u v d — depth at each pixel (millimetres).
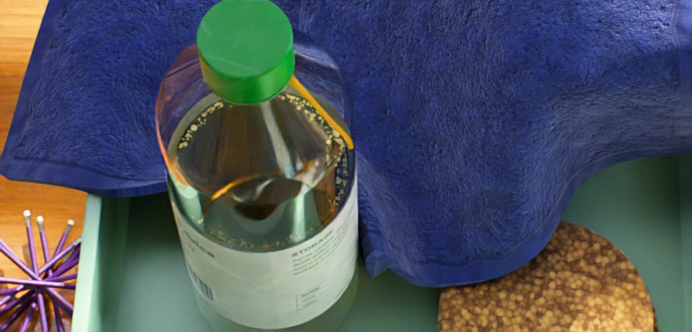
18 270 1461
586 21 710
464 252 763
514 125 724
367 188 754
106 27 788
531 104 718
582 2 714
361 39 777
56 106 779
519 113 721
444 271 763
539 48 712
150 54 791
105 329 770
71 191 1491
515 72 717
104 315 771
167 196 800
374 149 778
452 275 762
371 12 774
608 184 799
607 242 773
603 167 775
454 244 766
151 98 788
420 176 772
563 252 771
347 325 772
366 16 775
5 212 1484
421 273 757
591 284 764
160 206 797
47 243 1471
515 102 721
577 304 761
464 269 762
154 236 791
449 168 760
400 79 767
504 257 753
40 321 1422
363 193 745
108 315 774
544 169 742
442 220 769
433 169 767
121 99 776
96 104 772
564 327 756
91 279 743
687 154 803
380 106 775
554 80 710
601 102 720
